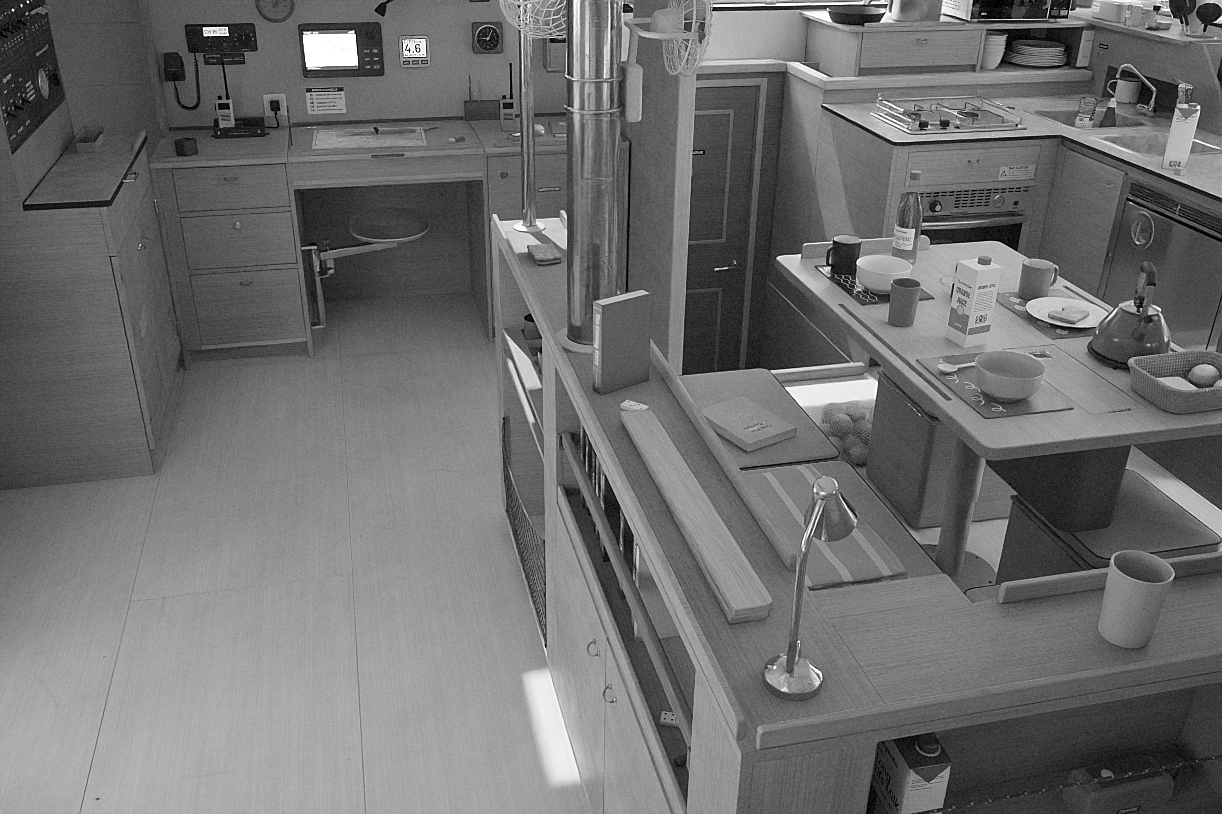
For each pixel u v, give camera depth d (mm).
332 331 4554
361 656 2742
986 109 4340
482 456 3644
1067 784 1409
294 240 4279
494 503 3385
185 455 3623
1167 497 2679
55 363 3277
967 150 3932
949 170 3951
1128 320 2485
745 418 2909
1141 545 2491
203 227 3999
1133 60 4374
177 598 2942
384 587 2997
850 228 4251
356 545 3174
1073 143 3910
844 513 1252
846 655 1365
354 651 2759
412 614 2894
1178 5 4139
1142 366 2421
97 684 2639
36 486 3435
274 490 3436
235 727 2518
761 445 2821
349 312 4739
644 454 1763
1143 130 4050
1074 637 1402
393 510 3342
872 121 4123
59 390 3316
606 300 1945
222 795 2338
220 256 4061
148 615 2876
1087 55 4612
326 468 3561
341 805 2318
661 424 1902
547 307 2375
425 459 3621
